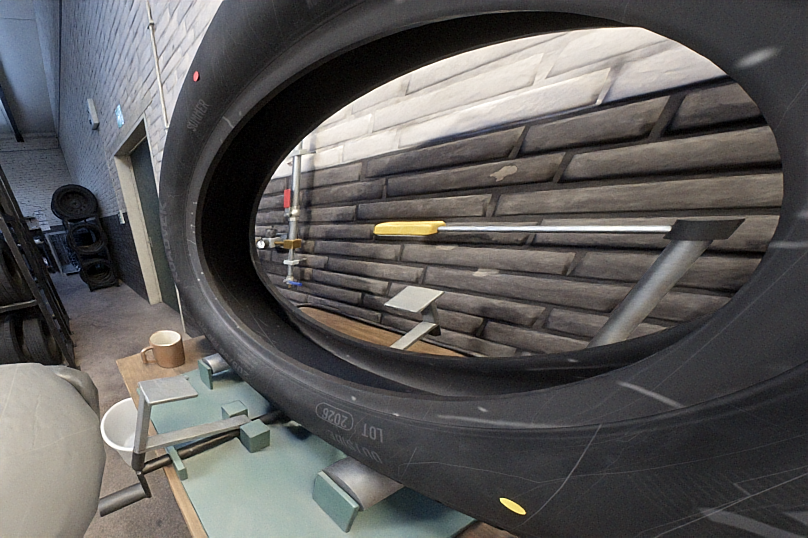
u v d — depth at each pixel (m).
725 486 0.094
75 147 3.909
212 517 0.295
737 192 0.279
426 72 0.449
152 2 1.053
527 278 0.431
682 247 0.249
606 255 0.360
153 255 2.758
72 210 3.648
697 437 0.101
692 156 0.292
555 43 0.340
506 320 0.469
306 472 0.329
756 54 0.078
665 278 0.261
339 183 0.648
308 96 0.343
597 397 0.127
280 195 0.824
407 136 0.500
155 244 2.568
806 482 0.082
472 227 0.372
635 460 0.113
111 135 2.139
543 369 0.218
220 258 0.591
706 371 0.101
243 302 0.573
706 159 0.286
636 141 0.318
